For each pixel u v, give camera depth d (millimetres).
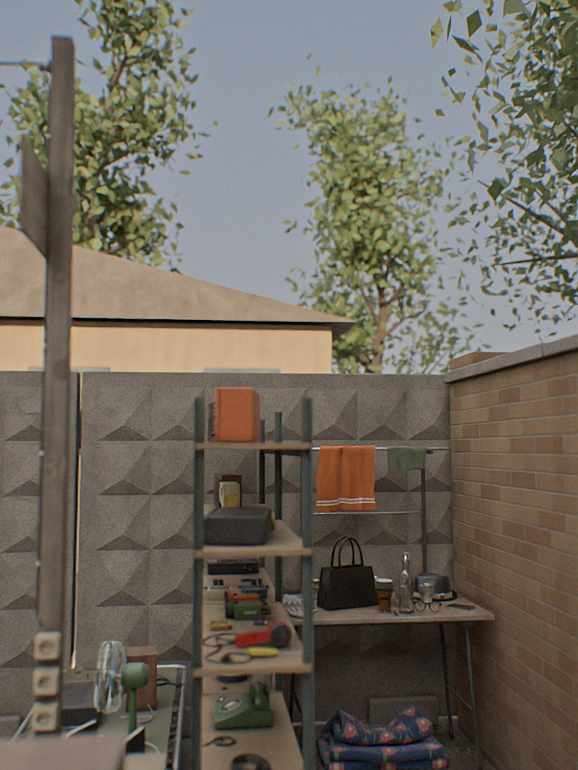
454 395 4281
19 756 1268
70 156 2130
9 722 3950
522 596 3363
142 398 4194
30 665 4020
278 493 3174
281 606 3038
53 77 2141
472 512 3986
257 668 2201
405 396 4384
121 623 4080
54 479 2052
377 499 4309
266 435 4259
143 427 4182
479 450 3889
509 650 3506
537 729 3218
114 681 2885
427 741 3734
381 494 4319
